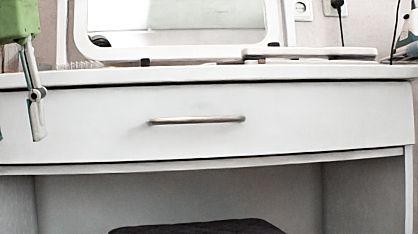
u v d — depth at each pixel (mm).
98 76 597
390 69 654
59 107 605
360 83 663
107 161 610
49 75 589
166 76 609
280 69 630
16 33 428
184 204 1048
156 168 639
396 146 716
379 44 1183
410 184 684
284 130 643
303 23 1156
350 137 656
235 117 597
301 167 1090
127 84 622
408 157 687
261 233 788
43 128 492
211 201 1057
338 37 1167
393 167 727
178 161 644
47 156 598
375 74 649
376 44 1181
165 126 622
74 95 609
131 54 921
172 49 933
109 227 1022
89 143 607
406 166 685
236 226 859
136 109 618
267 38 962
